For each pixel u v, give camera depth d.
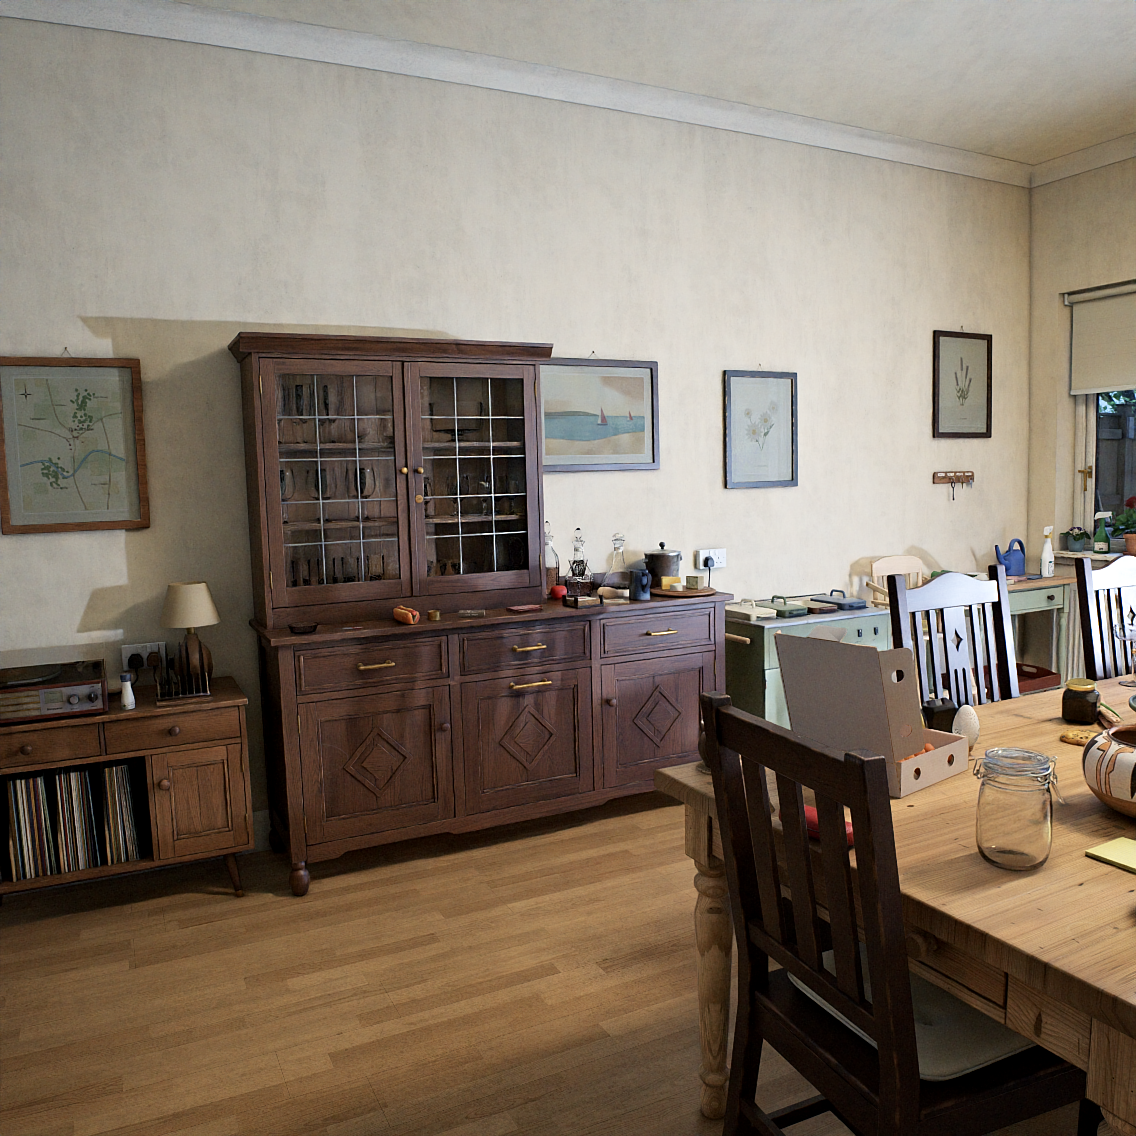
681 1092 2.039
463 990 2.484
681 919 2.856
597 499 4.009
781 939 1.512
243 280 3.295
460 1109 2.000
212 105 3.198
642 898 3.008
